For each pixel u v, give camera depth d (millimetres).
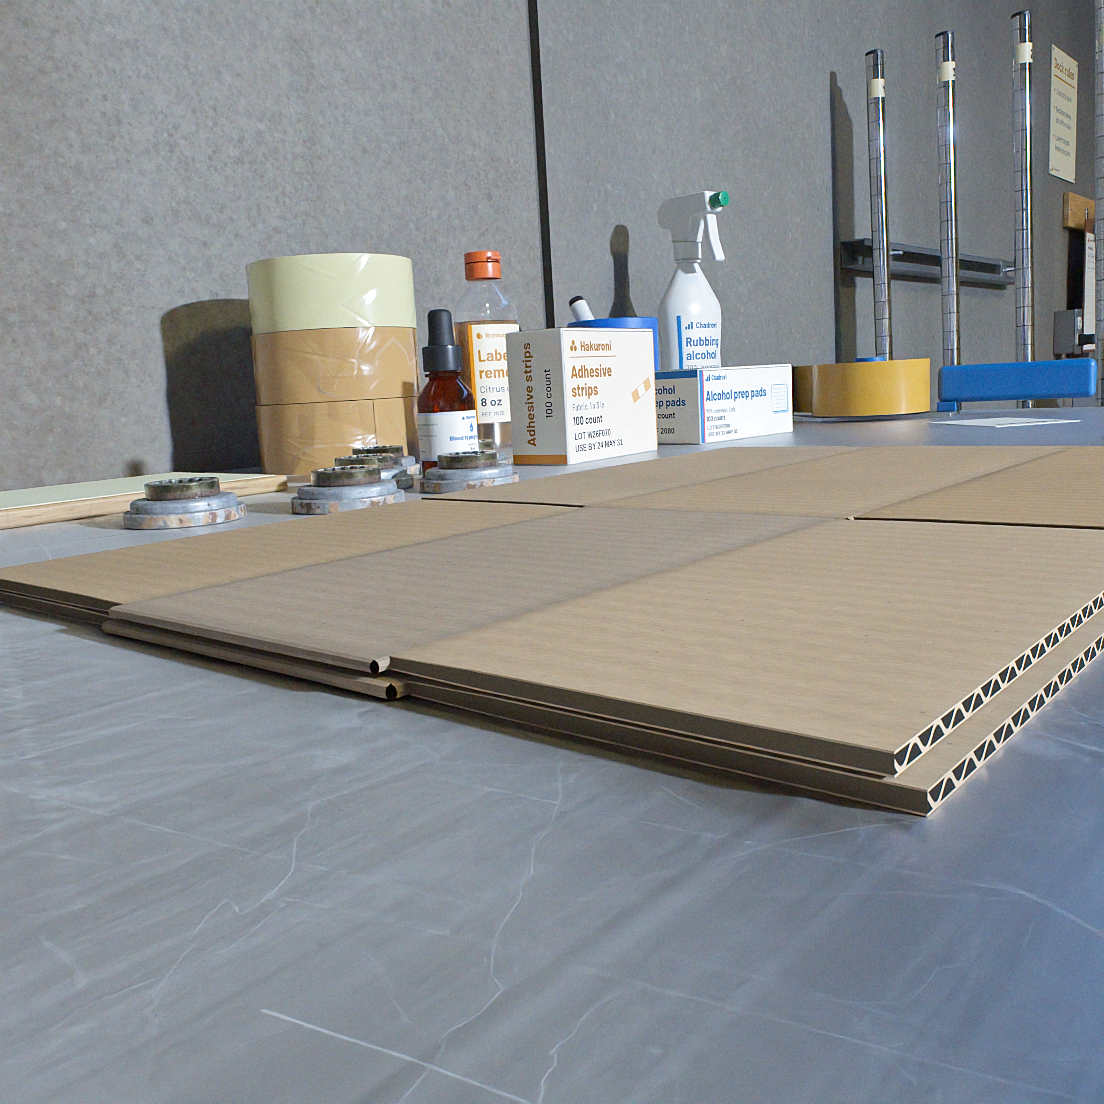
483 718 164
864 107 1614
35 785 146
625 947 96
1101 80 1289
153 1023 88
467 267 836
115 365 727
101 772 150
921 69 1774
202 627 211
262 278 687
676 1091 76
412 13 911
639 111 1172
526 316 1049
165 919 106
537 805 129
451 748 151
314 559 287
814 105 1489
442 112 945
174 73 747
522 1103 76
